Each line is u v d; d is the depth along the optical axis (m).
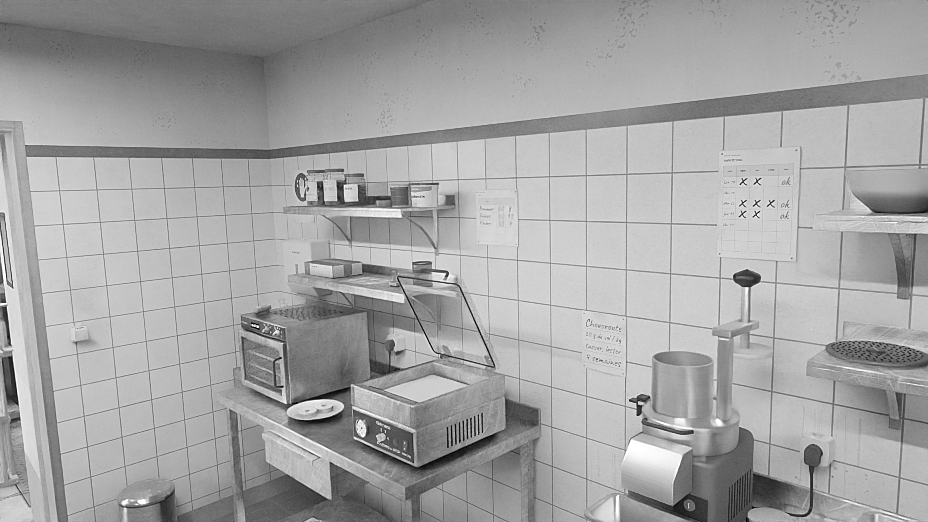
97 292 2.950
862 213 1.338
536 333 2.285
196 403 3.321
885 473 1.546
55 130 2.785
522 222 2.275
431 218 2.619
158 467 3.206
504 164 2.305
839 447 1.613
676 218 1.857
